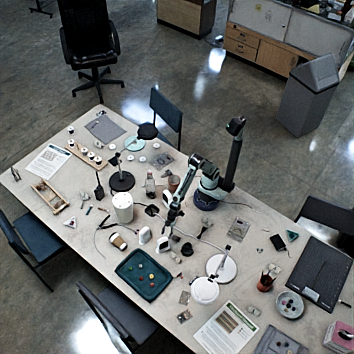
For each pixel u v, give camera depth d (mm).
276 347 1662
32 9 5251
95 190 2130
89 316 2457
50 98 3962
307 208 2217
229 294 1838
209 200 2131
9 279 2612
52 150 2462
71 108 3854
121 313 2028
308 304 1802
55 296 2542
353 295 1830
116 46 3625
